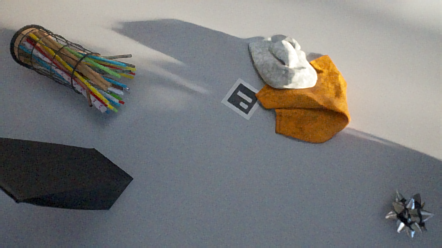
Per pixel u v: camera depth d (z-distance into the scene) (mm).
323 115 489
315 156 496
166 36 559
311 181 481
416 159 506
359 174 490
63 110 495
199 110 511
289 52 504
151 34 558
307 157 494
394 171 496
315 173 486
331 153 500
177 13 579
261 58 529
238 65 547
